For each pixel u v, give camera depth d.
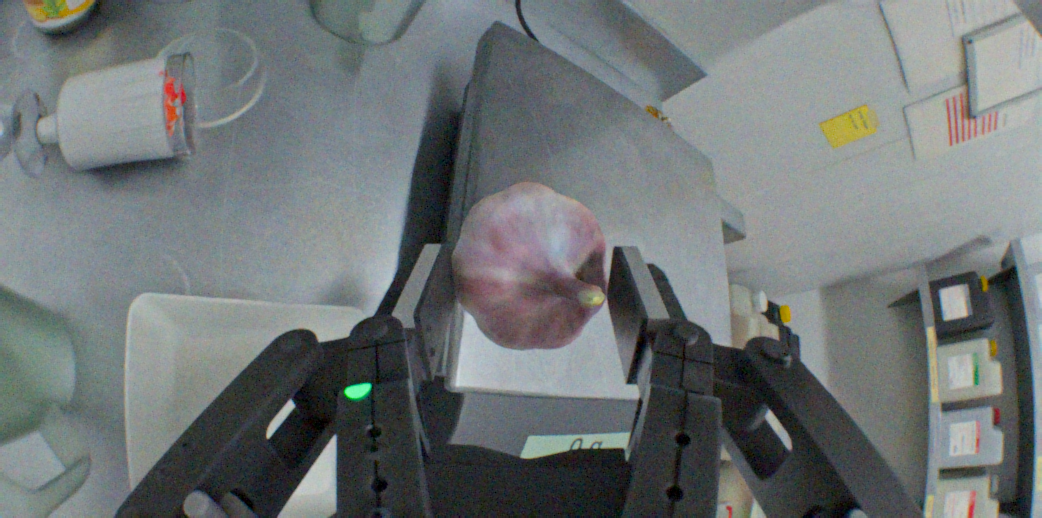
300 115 0.259
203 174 0.215
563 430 0.246
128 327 0.150
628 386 0.258
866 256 1.026
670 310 0.092
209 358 0.198
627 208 0.298
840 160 0.616
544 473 0.054
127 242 0.180
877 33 0.330
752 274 1.320
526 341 0.124
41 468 0.117
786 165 0.675
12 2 0.113
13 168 0.130
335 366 0.079
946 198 0.611
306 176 0.255
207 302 0.179
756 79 0.487
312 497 0.211
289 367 0.071
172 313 0.178
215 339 0.202
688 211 0.352
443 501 0.050
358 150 0.280
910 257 0.969
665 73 0.497
